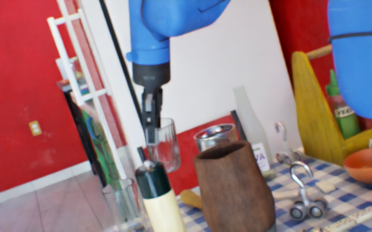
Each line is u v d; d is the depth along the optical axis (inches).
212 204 37.17
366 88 27.84
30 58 174.82
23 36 173.26
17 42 173.08
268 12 66.77
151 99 40.46
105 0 60.46
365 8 26.44
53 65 176.94
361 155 44.39
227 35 65.46
